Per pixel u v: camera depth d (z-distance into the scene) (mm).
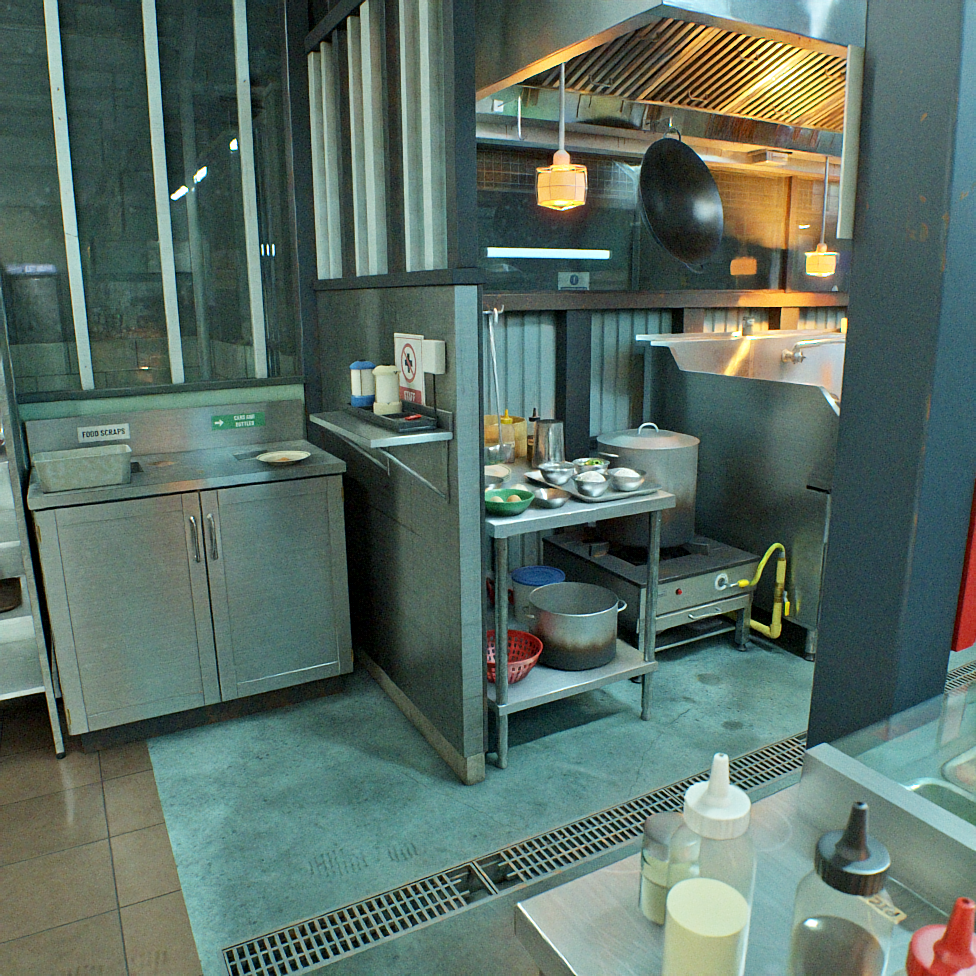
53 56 2482
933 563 1076
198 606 2537
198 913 1845
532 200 6107
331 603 2765
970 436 1059
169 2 5416
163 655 2520
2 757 2487
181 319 5079
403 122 2172
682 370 3501
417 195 2215
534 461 2898
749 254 7283
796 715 2710
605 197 6408
